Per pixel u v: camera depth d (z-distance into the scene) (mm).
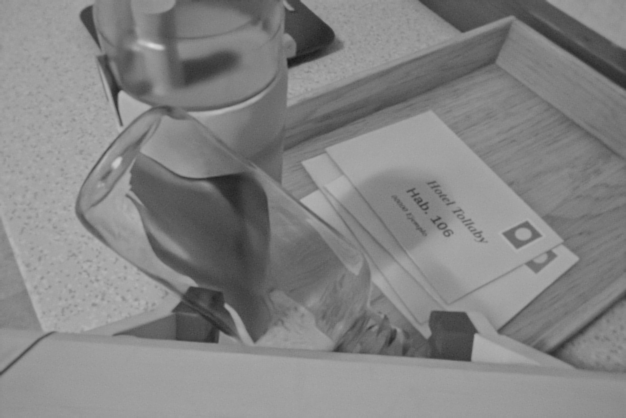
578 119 471
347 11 580
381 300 346
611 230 399
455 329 133
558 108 484
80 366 90
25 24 521
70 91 463
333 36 516
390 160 418
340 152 420
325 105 415
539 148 452
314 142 436
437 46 452
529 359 116
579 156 449
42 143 421
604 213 409
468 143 449
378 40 548
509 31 496
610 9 461
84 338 100
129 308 336
